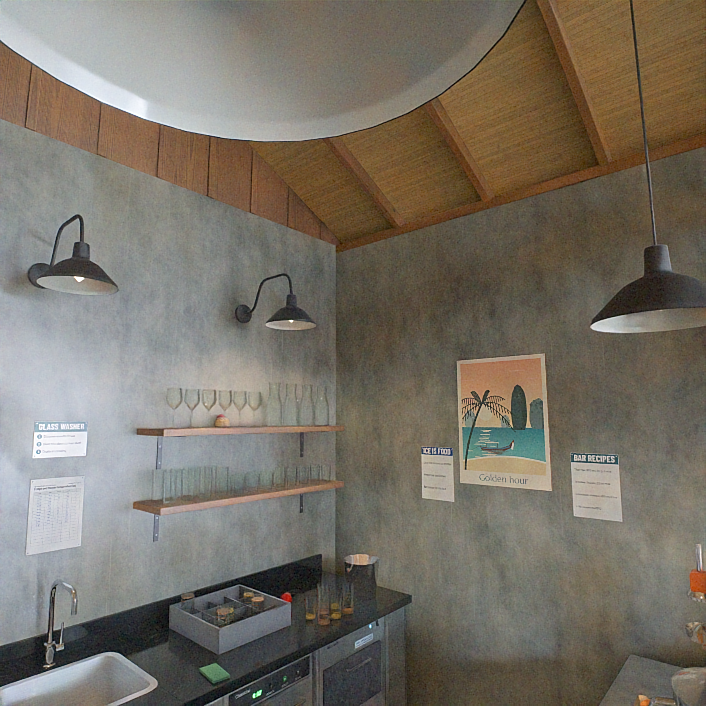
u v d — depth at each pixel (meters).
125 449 2.291
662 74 2.033
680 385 2.102
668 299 1.062
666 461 2.108
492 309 2.711
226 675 1.827
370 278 3.311
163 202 2.548
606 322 1.317
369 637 2.492
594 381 2.331
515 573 2.485
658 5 1.830
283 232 3.176
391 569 2.975
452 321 2.868
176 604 2.294
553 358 2.468
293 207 3.264
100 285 1.909
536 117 2.359
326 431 3.002
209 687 1.762
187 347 2.583
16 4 0.292
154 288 2.471
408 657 2.838
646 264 1.204
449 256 2.924
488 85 2.289
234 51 0.373
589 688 2.211
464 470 2.712
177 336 2.544
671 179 2.198
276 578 2.862
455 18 0.313
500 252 2.712
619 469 2.225
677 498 2.069
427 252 3.030
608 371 2.295
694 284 1.091
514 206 2.684
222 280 2.786
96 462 2.188
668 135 2.249
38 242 2.086
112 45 0.341
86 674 1.937
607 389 2.291
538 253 2.571
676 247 2.161
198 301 2.657
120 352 2.313
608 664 2.172
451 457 2.781
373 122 0.387
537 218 2.592
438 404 2.875
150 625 2.281
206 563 2.554
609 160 2.380
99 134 2.311
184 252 2.617
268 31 0.367
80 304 2.195
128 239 2.389
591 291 2.380
